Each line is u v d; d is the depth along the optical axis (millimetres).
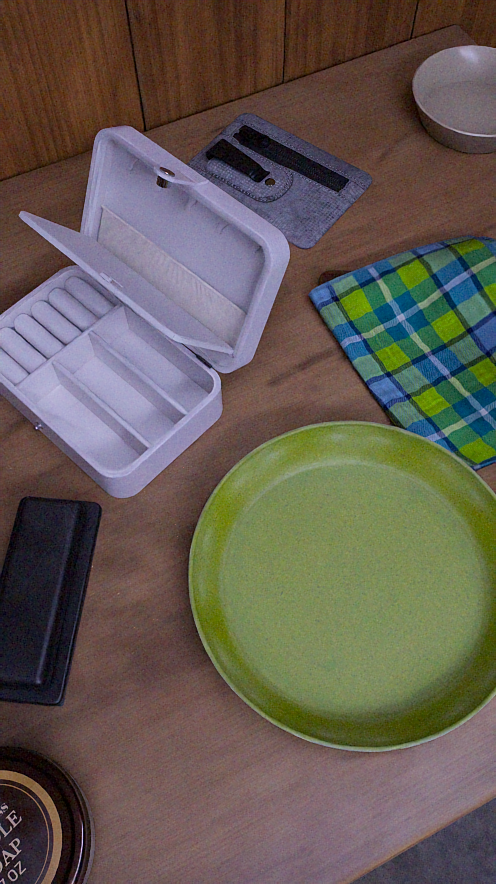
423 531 509
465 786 445
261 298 482
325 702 460
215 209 476
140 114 690
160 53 649
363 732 445
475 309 571
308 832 435
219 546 499
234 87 713
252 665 470
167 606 494
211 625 469
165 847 431
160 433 544
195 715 463
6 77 605
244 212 476
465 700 448
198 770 449
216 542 498
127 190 537
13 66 600
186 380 564
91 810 440
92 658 479
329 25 706
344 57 745
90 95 651
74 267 574
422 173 665
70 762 452
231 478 503
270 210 642
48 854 399
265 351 582
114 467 532
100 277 466
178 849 431
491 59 697
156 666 477
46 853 399
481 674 458
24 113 637
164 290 549
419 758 452
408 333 582
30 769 417
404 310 586
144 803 442
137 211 539
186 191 487
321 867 427
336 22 707
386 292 588
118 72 646
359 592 491
